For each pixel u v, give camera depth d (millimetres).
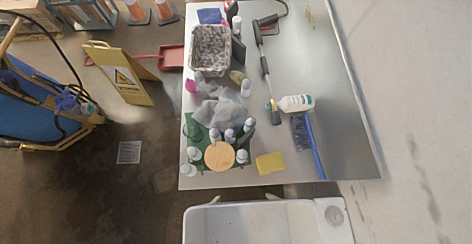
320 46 684
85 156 1552
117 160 1536
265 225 888
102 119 1555
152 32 2007
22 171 1512
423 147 372
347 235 603
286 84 807
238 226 887
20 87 1040
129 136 1610
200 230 803
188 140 721
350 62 580
